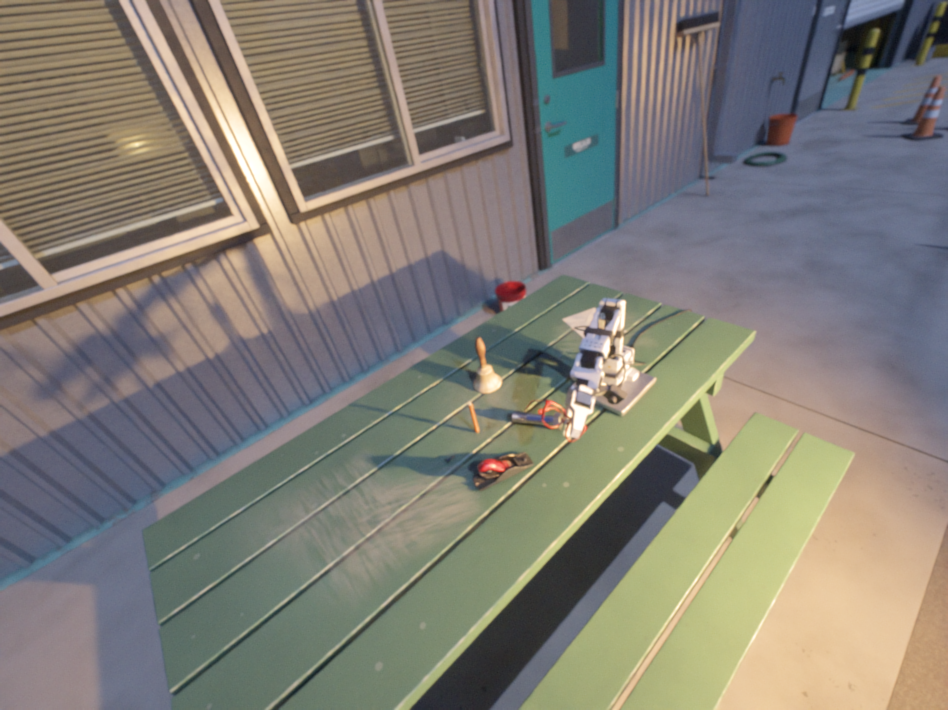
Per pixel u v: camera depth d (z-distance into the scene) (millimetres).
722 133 4503
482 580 745
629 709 795
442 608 718
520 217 3013
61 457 1764
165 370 1898
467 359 1291
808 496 1072
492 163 2667
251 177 1825
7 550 1741
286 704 642
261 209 1880
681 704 789
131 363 1786
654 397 1037
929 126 4355
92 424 1775
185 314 1851
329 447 1077
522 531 808
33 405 1645
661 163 3953
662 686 814
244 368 2125
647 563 1002
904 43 7961
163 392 1911
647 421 979
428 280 2681
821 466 1132
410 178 2297
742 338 1165
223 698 662
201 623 763
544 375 1172
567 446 958
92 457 1836
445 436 1043
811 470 1128
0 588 1742
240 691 666
